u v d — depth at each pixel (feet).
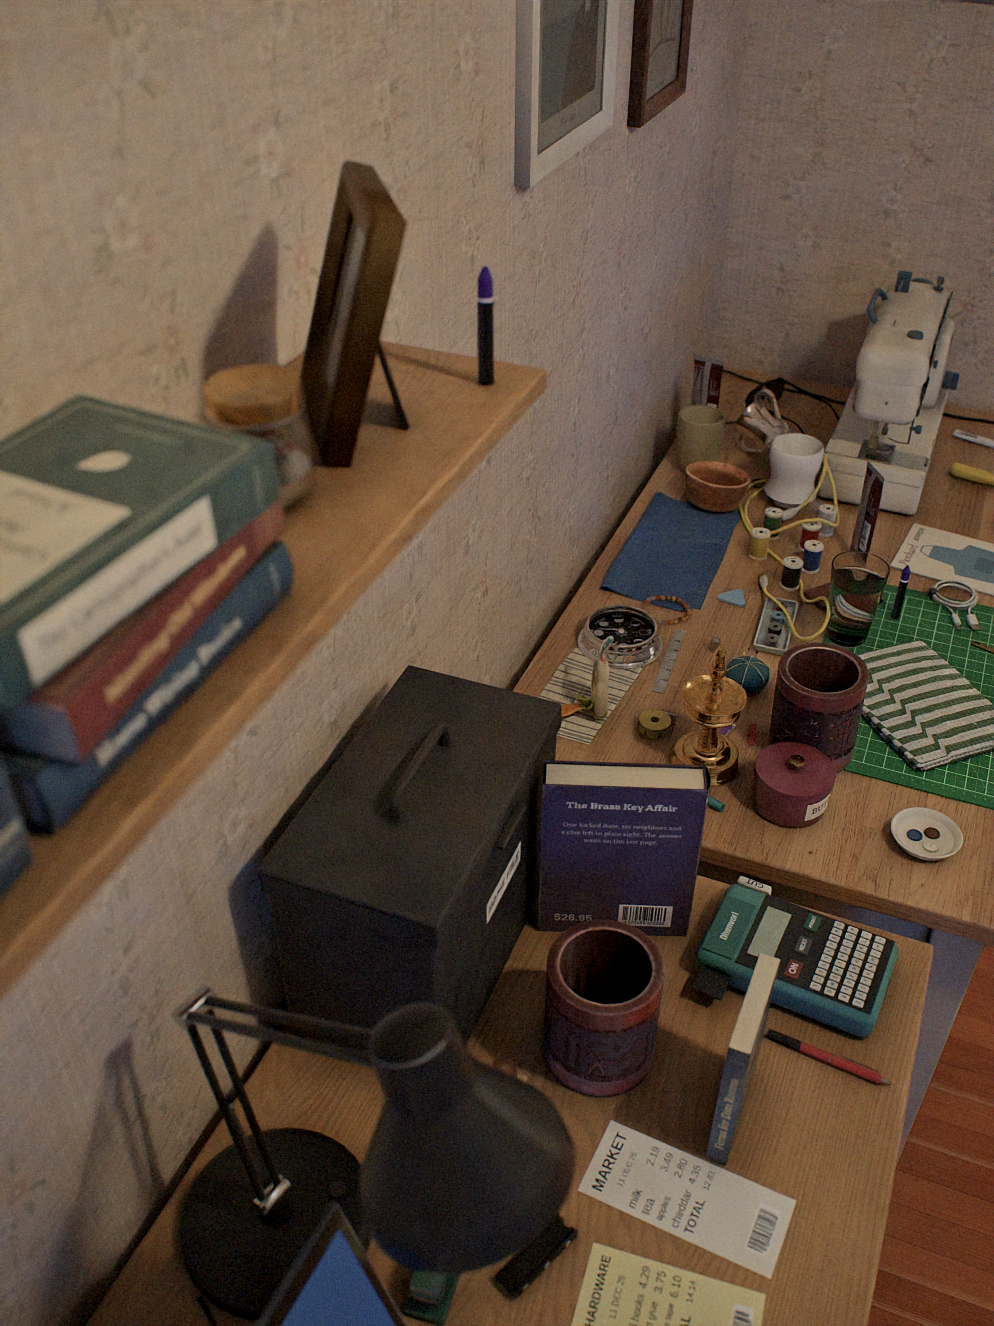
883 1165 3.598
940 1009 4.911
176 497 1.954
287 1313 2.616
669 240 6.533
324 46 2.994
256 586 2.186
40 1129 2.973
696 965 4.117
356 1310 2.825
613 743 5.182
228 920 3.649
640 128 5.573
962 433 7.370
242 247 2.882
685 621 5.888
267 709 3.561
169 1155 3.650
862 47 6.878
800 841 4.725
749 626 5.855
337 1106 3.759
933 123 6.960
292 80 2.903
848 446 6.735
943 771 5.028
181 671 2.017
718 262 7.803
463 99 3.791
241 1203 3.436
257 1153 3.566
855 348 7.903
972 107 6.833
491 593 5.190
